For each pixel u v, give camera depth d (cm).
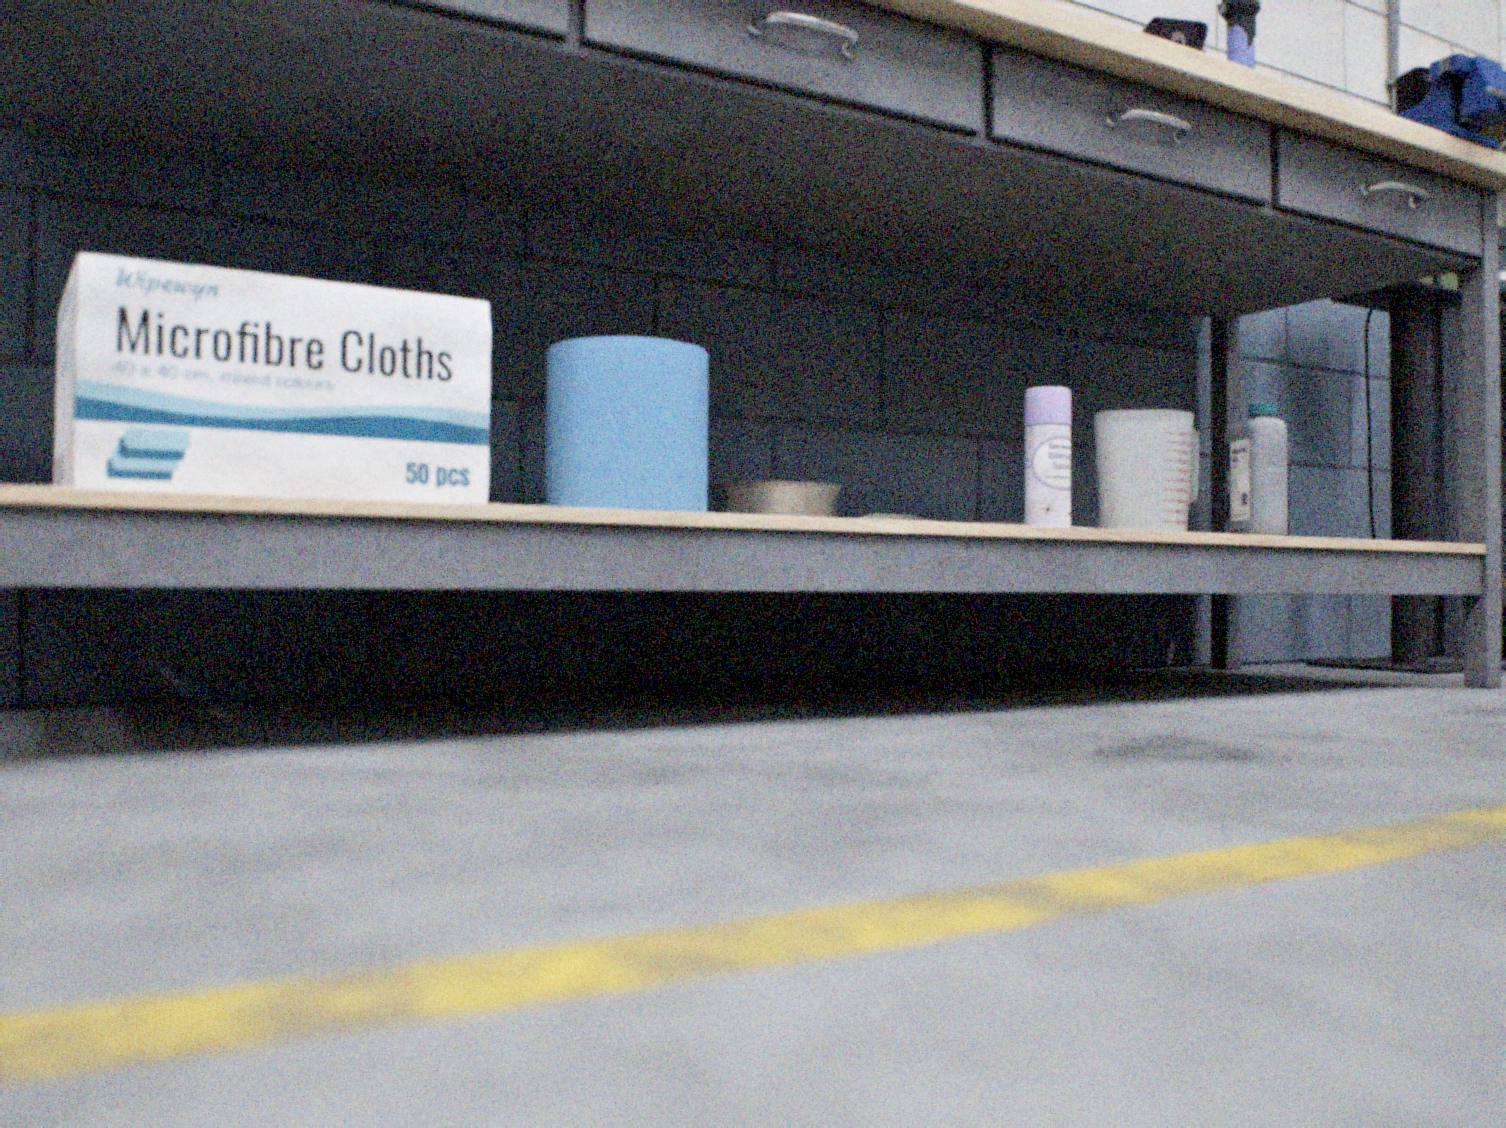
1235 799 101.0
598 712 166.6
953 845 82.7
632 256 206.9
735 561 143.0
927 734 144.9
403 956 56.8
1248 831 87.7
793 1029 48.0
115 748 125.2
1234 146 183.8
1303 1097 41.4
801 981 53.9
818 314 224.6
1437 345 316.9
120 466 116.9
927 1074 43.6
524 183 178.3
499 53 134.1
